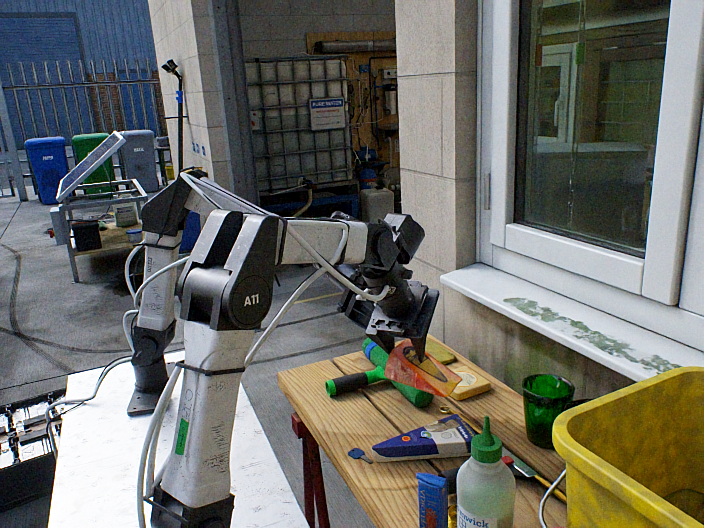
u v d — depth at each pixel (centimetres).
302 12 568.6
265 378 280.2
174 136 525.6
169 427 104.8
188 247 402.5
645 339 92.4
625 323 98.0
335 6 580.7
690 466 67.9
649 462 65.1
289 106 461.7
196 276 63.2
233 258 61.0
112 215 696.6
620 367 87.5
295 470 211.5
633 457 63.6
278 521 80.4
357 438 102.4
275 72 452.5
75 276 443.8
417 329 90.1
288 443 227.8
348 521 185.3
